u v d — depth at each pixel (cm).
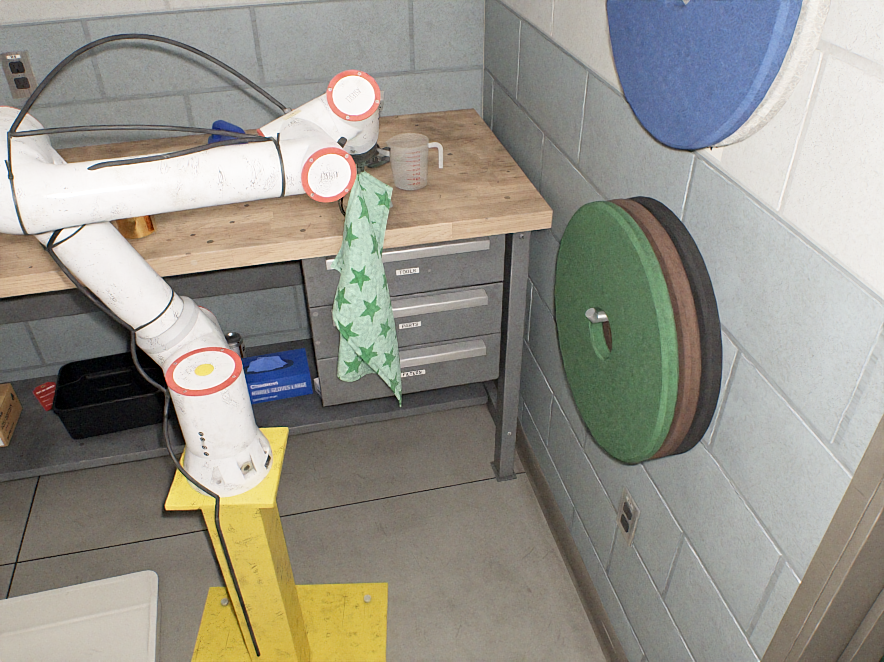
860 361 78.0
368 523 202.6
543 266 177.9
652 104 99.0
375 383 181.2
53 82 180.4
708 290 100.8
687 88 89.8
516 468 218.5
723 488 109.9
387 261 157.3
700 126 88.3
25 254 145.9
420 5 189.9
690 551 123.2
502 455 209.3
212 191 93.8
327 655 169.8
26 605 171.9
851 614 90.8
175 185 91.3
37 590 185.6
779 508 96.4
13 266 142.2
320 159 97.7
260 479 121.6
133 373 204.9
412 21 192.1
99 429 200.9
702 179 103.5
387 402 213.0
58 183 85.5
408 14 190.8
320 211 159.1
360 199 139.7
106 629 176.4
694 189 105.9
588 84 136.7
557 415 183.8
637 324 105.9
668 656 137.8
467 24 195.5
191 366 113.2
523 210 158.5
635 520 143.3
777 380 93.0
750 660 108.7
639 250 102.5
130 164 89.1
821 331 83.5
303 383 213.3
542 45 157.0
